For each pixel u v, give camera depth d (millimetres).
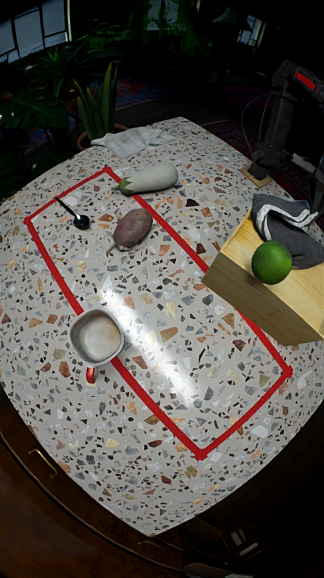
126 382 415
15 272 455
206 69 2898
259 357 447
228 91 2340
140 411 401
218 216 534
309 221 314
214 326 458
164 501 339
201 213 532
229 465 375
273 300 343
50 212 506
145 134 593
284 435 398
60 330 431
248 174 584
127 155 576
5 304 432
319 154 1364
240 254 365
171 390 417
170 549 345
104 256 481
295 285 359
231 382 429
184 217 524
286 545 636
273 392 427
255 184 580
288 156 1830
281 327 394
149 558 255
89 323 391
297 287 358
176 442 387
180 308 463
